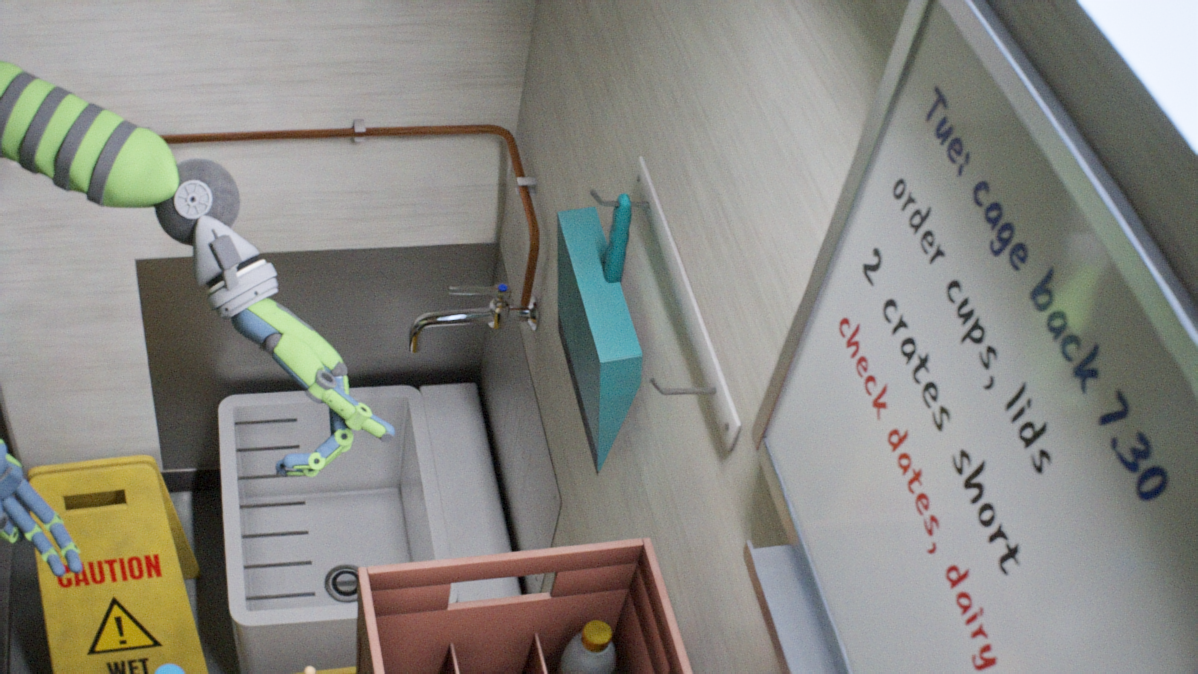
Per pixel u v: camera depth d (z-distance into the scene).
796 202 1.093
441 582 1.296
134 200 1.083
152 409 2.432
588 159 1.720
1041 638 0.745
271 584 2.482
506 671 1.469
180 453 2.541
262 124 2.012
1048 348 0.731
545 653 1.458
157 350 2.317
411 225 2.245
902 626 0.917
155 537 1.999
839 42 0.995
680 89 1.357
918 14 0.841
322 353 1.124
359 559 2.559
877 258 0.933
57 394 2.341
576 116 1.768
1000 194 0.771
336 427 1.127
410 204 2.209
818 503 1.051
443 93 2.053
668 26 1.382
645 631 1.348
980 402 0.806
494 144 2.155
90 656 2.080
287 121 2.020
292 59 1.937
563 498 1.953
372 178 2.148
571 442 1.887
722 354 1.281
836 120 1.010
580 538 1.866
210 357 2.363
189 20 1.839
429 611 1.333
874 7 0.935
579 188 1.772
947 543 0.852
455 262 2.331
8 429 2.296
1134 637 0.657
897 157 0.894
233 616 2.100
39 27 1.777
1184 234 0.625
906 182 0.884
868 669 0.972
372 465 2.618
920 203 0.867
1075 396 0.707
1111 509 0.677
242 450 2.345
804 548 1.073
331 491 2.650
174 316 2.266
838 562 1.018
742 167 1.205
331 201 2.163
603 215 1.664
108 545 1.977
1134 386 0.654
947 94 0.823
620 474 1.650
